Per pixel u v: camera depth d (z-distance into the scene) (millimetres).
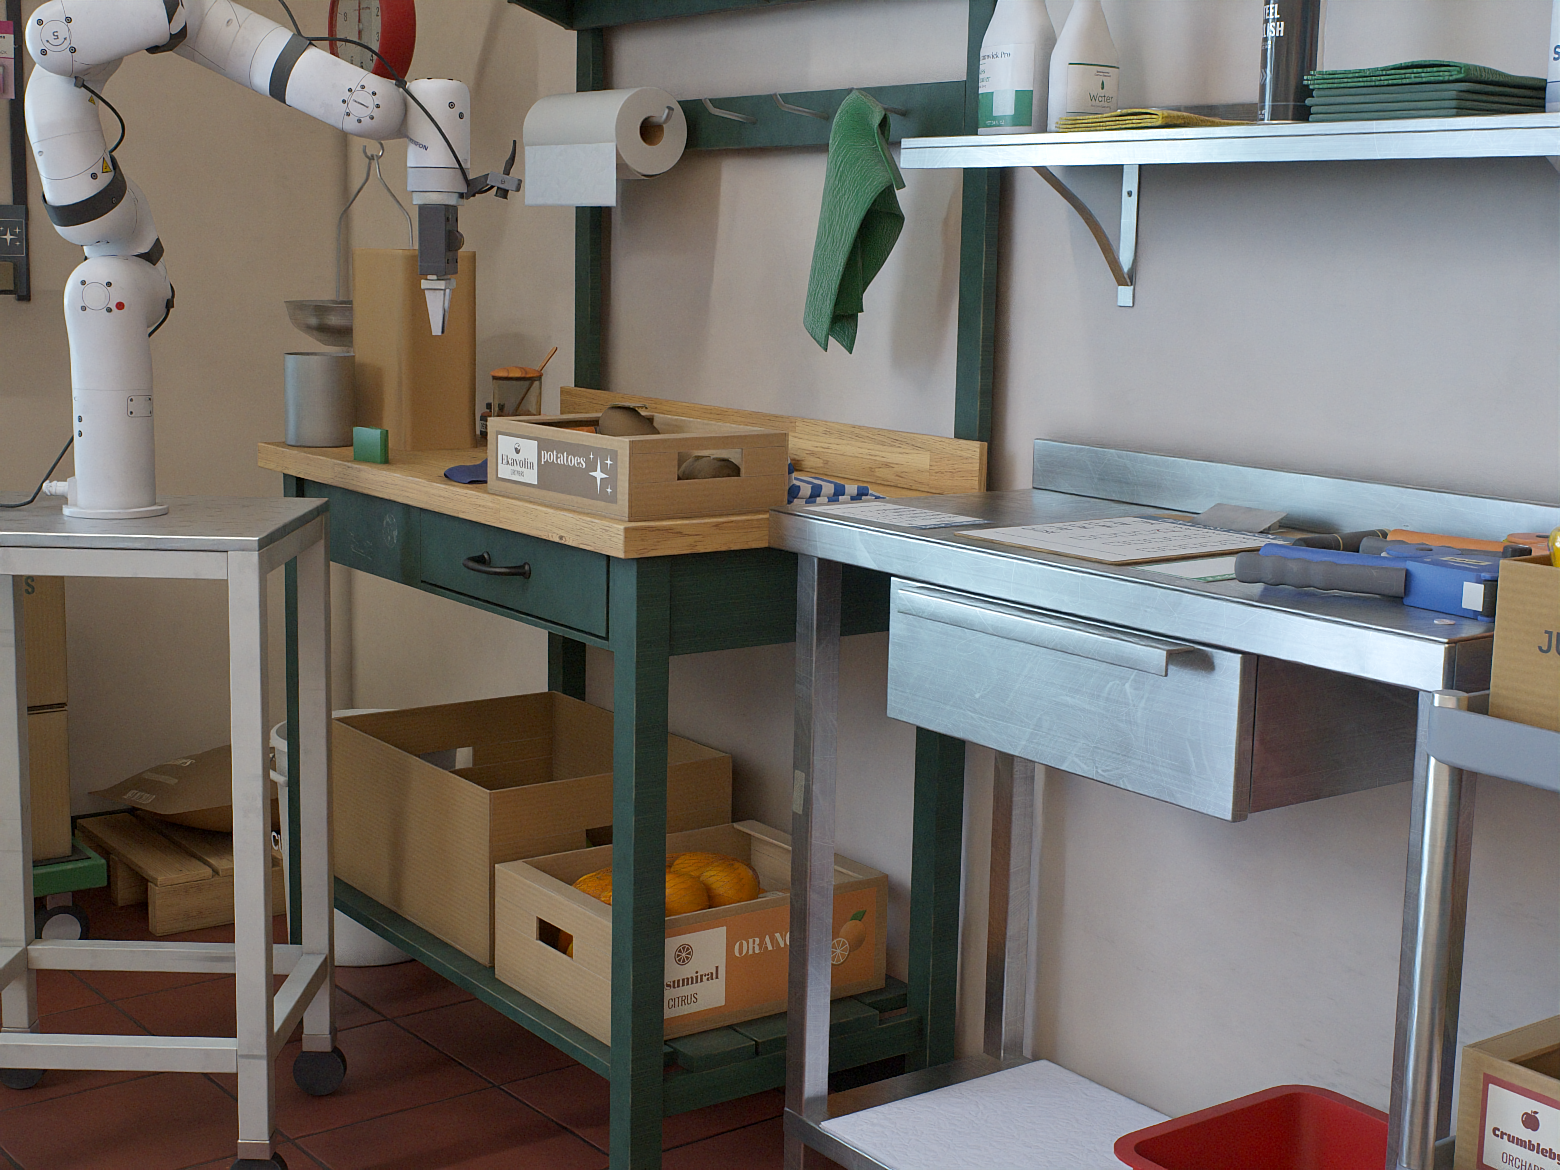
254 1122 2544
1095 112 2212
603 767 3207
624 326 3277
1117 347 2425
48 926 3390
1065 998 2577
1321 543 1989
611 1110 2436
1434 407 2081
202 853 3673
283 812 3433
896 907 2833
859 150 2557
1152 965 2453
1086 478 2447
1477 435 2044
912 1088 2475
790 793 3011
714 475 2386
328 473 2866
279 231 3973
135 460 2579
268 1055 2537
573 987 2548
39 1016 3182
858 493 2469
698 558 2367
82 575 2443
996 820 2537
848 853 2911
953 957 2667
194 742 4015
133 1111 2846
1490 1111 1544
